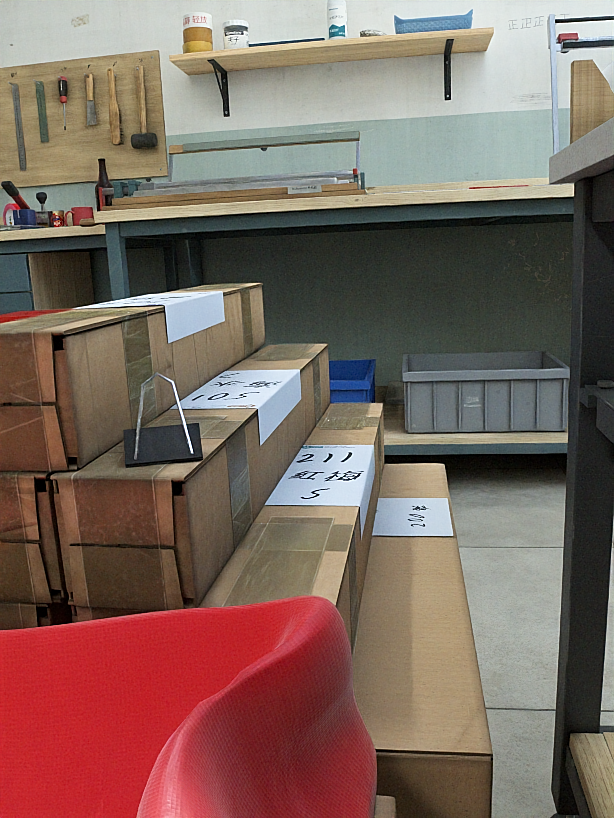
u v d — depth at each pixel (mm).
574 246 676
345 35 2394
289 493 548
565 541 739
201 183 2004
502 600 1370
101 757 300
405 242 2653
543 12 2415
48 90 2691
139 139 2624
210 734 256
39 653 315
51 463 371
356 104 2568
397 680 429
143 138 2622
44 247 2255
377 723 390
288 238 2709
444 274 2660
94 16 2622
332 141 2181
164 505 358
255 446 499
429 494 753
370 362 2306
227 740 266
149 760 299
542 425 1960
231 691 268
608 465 686
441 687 419
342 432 729
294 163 2644
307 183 1869
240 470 459
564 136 2496
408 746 370
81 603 379
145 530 363
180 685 310
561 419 1950
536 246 2592
